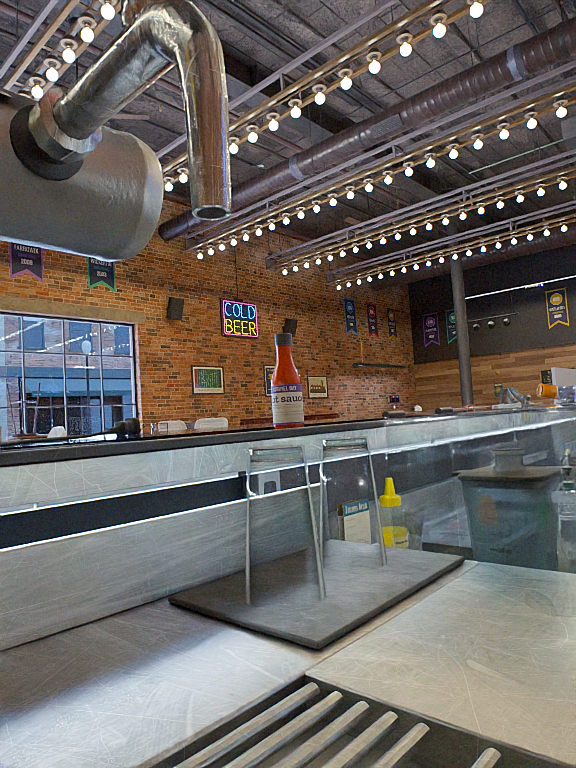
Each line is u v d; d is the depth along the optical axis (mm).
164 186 6242
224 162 214
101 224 376
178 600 528
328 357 13863
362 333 15132
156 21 226
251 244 12106
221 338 11196
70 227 365
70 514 773
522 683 337
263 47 6291
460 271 10612
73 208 355
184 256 10653
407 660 382
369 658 389
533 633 410
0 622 437
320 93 4470
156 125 7675
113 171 366
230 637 444
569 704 308
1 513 476
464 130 5394
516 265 14956
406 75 6994
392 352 16257
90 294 9075
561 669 350
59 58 5796
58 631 472
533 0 5719
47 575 470
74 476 509
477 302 15750
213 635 451
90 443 643
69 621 480
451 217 10677
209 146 211
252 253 12105
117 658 414
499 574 562
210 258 11158
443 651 392
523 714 302
